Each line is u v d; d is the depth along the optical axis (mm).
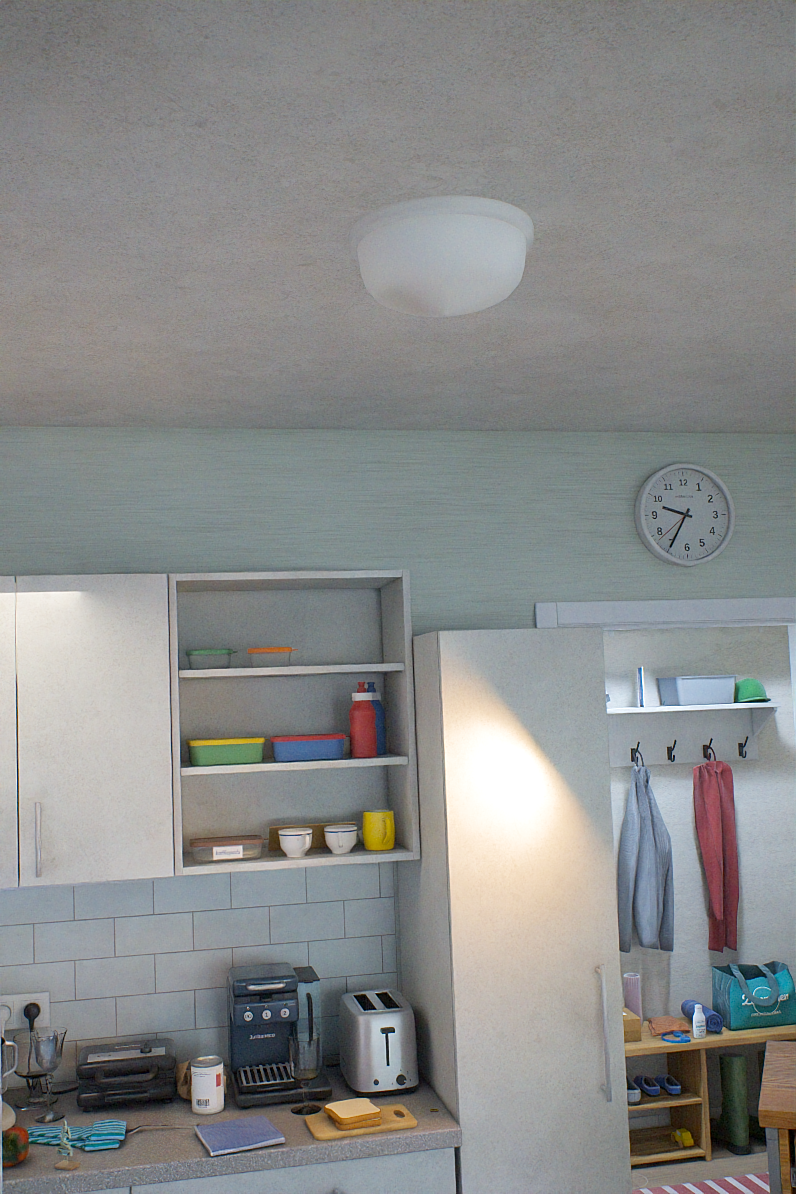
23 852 2729
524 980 2690
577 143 1637
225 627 3179
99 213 1807
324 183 1733
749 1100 5070
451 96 1495
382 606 3255
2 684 2752
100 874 2759
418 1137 2572
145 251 1965
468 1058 2648
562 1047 2695
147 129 1550
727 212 1896
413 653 2983
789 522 3576
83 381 2729
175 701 2849
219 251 1977
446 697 2711
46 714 2766
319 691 3216
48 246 1928
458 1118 2639
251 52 1376
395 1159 2595
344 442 3313
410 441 3353
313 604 3234
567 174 1734
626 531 3465
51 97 1460
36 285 2102
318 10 1298
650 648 5159
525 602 3381
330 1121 2636
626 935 4928
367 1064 2811
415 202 1795
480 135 1603
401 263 1829
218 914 3127
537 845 2725
